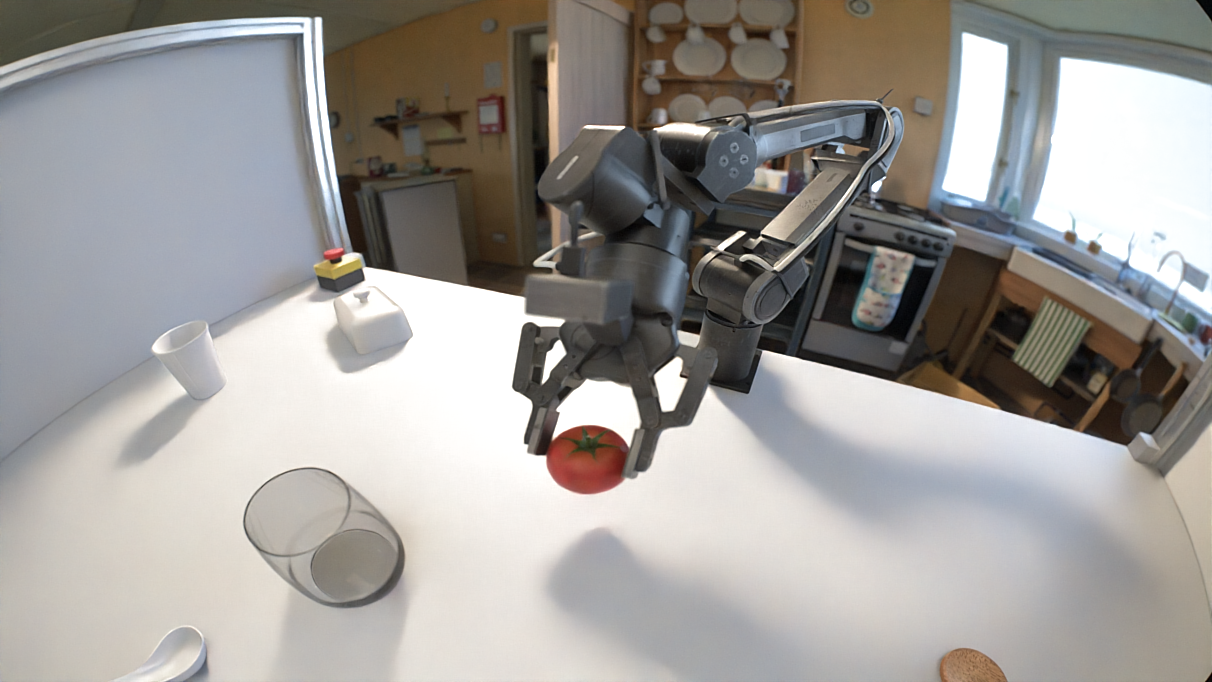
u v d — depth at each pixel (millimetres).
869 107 301
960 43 1094
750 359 439
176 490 275
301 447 352
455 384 452
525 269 3083
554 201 252
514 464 350
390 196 2017
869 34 1257
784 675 174
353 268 704
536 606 232
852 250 1496
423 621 215
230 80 434
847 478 321
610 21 1522
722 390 443
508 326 570
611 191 246
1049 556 192
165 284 487
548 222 4382
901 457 336
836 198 379
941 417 382
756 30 1455
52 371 312
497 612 226
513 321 583
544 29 1996
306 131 612
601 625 220
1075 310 975
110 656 103
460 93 2473
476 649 200
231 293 613
